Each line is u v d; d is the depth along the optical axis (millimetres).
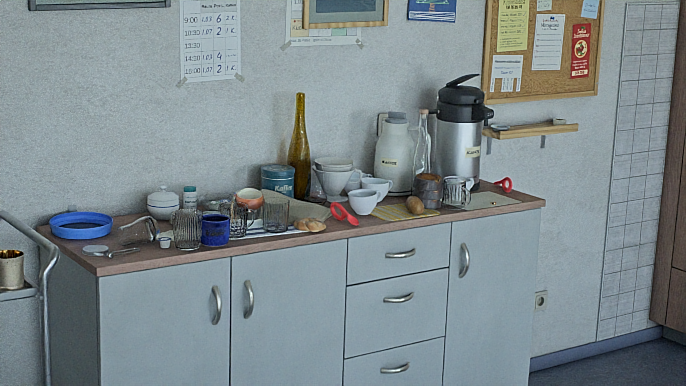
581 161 4666
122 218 3521
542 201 3919
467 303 3834
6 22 3246
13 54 3277
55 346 3399
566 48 4469
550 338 4788
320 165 3766
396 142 3865
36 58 3317
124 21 3444
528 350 4048
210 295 3268
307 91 3859
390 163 3872
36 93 3339
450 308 3796
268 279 3368
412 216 3645
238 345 3358
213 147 3705
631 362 4889
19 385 3504
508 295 3934
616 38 4628
